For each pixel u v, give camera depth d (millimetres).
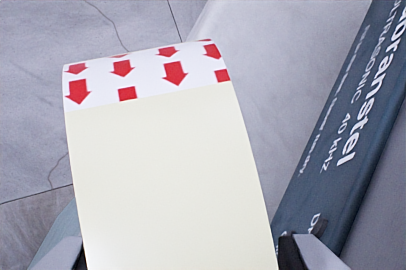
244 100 358
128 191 88
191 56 102
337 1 387
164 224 87
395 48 293
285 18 375
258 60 366
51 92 1251
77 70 103
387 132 265
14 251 1173
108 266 86
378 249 227
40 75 1253
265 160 354
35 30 1269
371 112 280
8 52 1246
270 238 87
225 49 362
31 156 1216
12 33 1256
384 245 224
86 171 89
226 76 97
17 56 1249
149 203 88
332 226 256
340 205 259
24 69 1247
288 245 113
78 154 90
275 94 364
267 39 370
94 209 87
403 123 260
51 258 106
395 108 269
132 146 91
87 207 87
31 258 1178
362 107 291
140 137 91
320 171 296
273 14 374
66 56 1273
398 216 226
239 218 87
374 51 314
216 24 364
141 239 87
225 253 87
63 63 1269
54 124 1240
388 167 252
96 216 87
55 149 1230
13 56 1247
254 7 372
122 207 87
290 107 364
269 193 351
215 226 87
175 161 90
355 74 322
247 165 89
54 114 1244
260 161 353
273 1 376
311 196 290
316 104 369
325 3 384
